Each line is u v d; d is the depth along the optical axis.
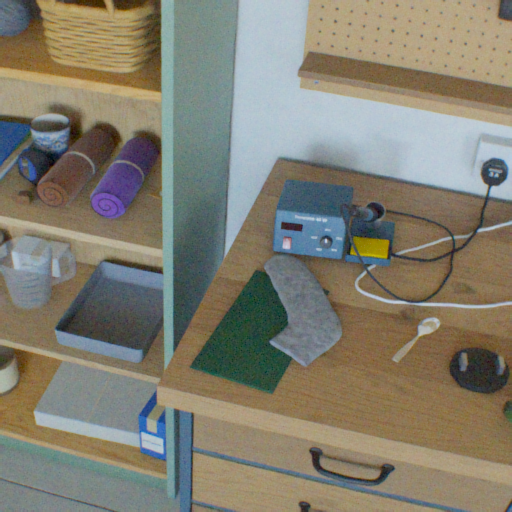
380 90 1.429
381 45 1.467
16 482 2.057
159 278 1.948
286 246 1.427
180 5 1.195
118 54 1.298
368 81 1.426
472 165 1.605
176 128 1.328
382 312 1.340
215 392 1.185
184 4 1.211
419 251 1.473
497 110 1.392
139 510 2.015
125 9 1.502
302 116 1.637
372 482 1.208
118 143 1.763
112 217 1.556
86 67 1.332
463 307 1.358
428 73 1.469
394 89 1.420
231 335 1.273
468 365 1.238
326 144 1.665
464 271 1.435
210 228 1.722
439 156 1.613
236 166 1.760
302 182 1.476
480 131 1.552
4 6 1.375
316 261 1.434
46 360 2.266
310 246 1.427
